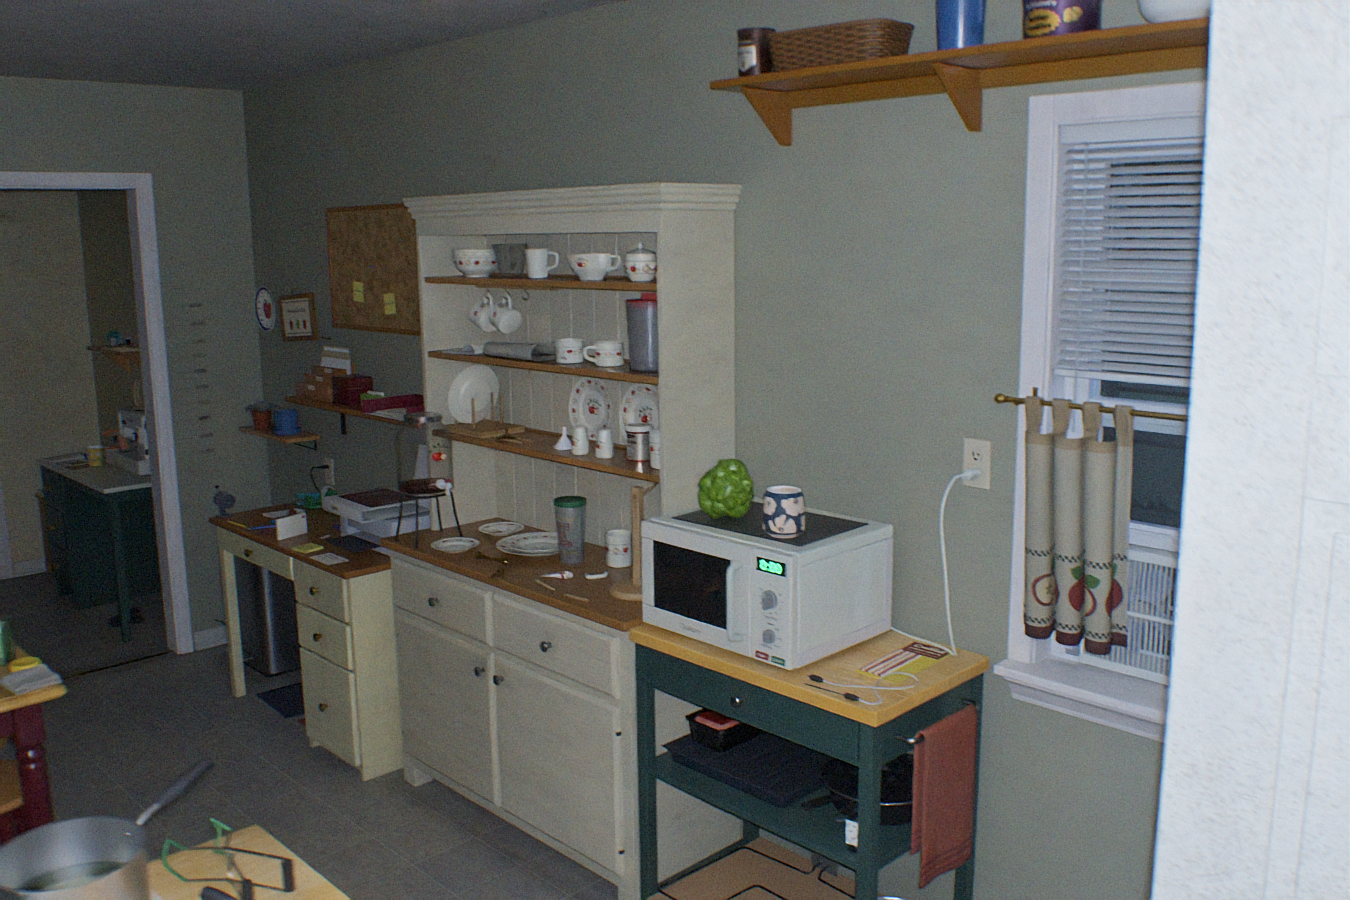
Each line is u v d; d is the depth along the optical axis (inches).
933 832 97.94
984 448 103.06
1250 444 44.40
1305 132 41.45
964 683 103.18
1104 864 99.95
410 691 148.74
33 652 203.75
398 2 126.57
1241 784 46.33
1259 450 44.18
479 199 133.40
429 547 143.77
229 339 202.66
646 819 115.91
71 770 157.71
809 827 102.65
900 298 107.58
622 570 132.99
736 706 102.77
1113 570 93.57
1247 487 44.70
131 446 221.81
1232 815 46.76
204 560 204.19
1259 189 42.89
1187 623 47.15
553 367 129.76
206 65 168.42
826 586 102.42
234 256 201.47
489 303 143.50
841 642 105.04
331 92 176.94
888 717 93.85
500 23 140.63
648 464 125.59
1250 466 44.51
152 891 63.01
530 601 128.13
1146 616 96.24
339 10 130.21
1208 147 44.02
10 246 242.10
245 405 206.19
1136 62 88.03
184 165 193.42
